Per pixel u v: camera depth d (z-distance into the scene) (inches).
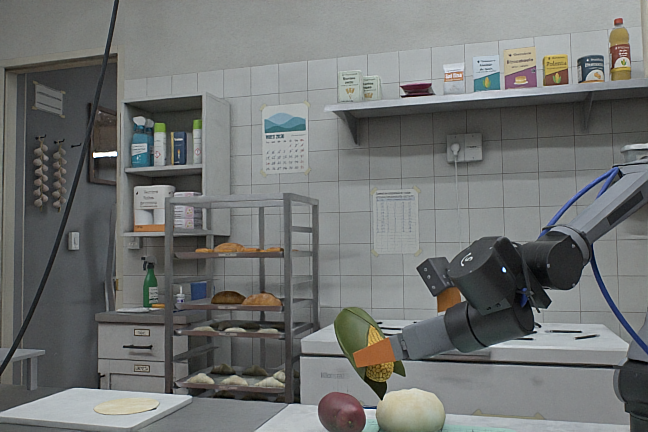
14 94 140.09
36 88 152.91
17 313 141.40
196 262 119.03
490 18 104.99
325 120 112.78
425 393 38.43
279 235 114.29
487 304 24.80
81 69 170.00
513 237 102.11
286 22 116.04
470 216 104.33
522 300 25.53
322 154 112.62
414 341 26.76
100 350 105.12
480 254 25.02
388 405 37.78
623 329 96.54
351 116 107.24
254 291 115.19
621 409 71.89
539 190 101.28
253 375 97.03
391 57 109.74
